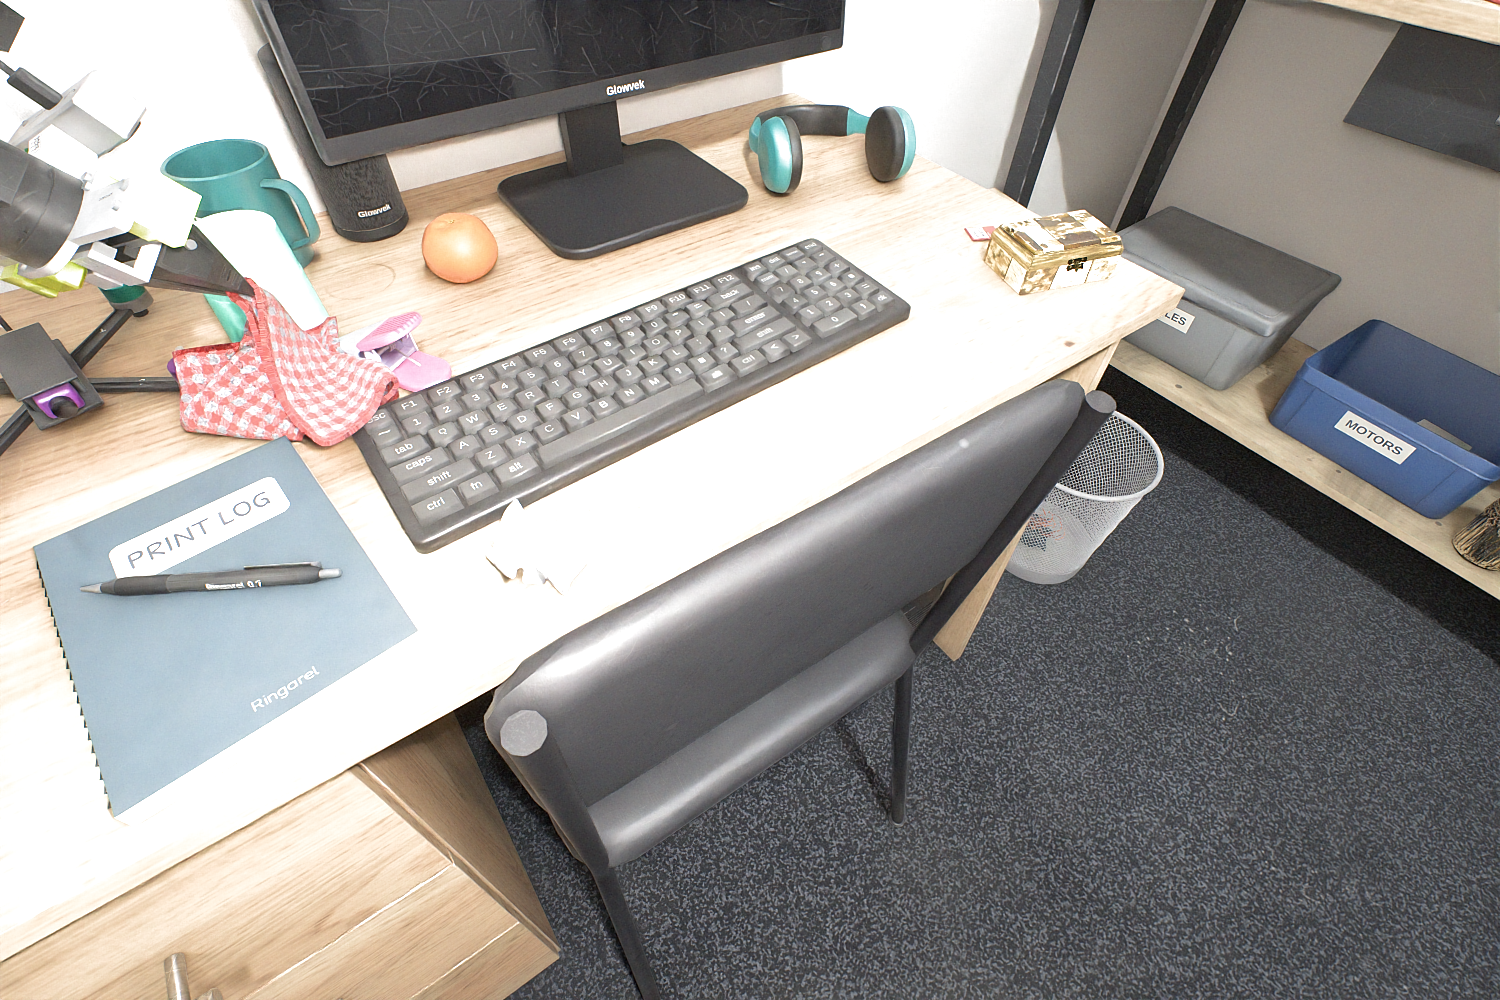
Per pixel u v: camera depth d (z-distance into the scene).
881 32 1.016
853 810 1.048
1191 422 1.630
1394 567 1.360
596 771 0.397
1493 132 0.792
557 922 0.947
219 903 0.404
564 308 0.619
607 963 0.917
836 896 0.972
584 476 0.481
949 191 0.778
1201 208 1.604
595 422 0.492
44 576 0.408
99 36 0.574
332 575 0.403
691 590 0.317
